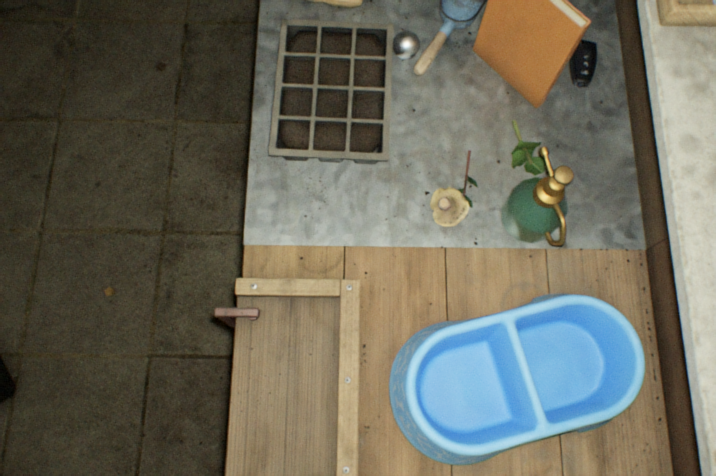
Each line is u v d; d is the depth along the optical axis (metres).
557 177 0.735
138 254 1.769
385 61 0.914
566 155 0.932
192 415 1.643
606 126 0.946
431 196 0.911
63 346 1.692
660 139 0.635
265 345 0.835
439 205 0.869
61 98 1.909
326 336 0.840
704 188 0.609
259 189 0.912
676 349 0.802
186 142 1.869
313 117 0.886
